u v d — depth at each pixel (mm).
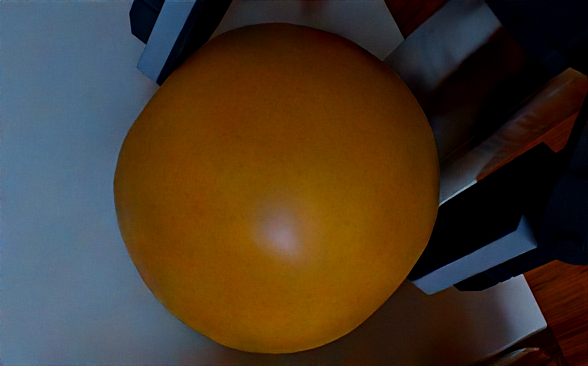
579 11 85
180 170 123
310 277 121
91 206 169
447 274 141
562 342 231
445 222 151
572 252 114
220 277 123
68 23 190
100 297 160
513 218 122
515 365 165
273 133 119
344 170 120
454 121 187
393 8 269
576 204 108
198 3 119
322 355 183
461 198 152
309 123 120
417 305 207
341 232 120
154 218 126
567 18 87
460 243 135
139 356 158
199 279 125
